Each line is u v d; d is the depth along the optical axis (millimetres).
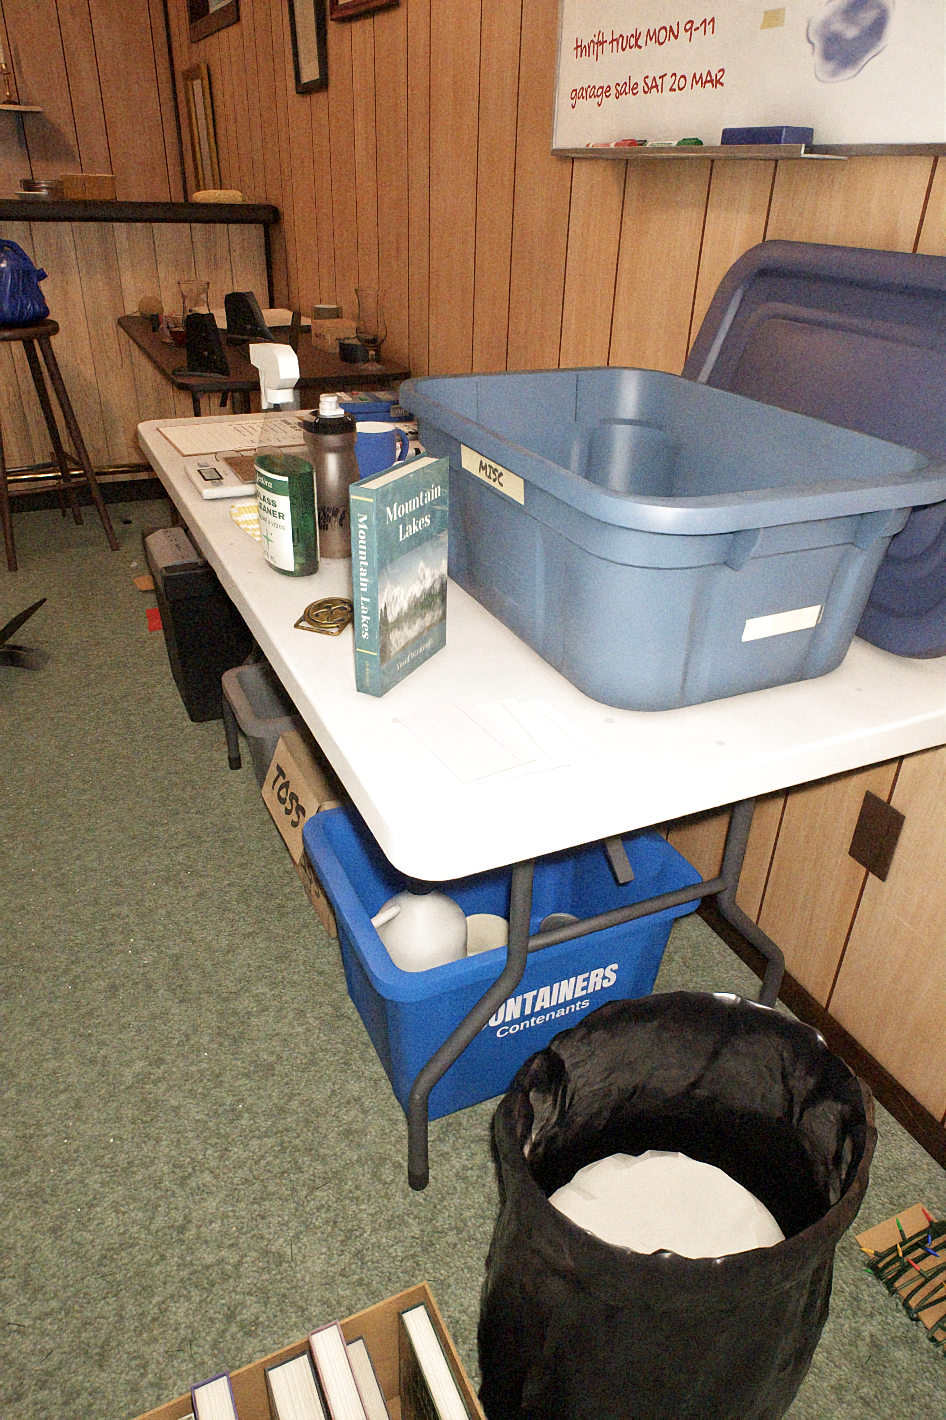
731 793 864
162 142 4680
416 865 758
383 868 1535
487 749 856
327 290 3079
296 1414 850
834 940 1455
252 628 1143
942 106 1031
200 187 4420
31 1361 1079
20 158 4472
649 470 1327
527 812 776
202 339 2347
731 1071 1076
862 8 1097
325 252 3026
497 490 991
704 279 1442
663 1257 770
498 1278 922
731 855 1234
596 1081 1068
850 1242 1230
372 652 914
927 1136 1340
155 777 2113
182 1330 1113
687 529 767
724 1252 1026
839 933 1442
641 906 1207
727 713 932
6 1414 1033
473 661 1014
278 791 1692
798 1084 1008
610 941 1315
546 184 1789
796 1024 994
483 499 1043
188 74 4135
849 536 890
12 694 2420
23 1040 1472
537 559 962
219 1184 1274
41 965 1610
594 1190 1087
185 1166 1295
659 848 1407
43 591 3003
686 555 816
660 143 1396
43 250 3297
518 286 1956
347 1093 1405
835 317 1179
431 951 1407
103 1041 1475
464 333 2225
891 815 1296
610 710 930
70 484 3174
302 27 2802
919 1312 1111
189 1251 1194
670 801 833
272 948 1662
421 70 2173
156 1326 1116
